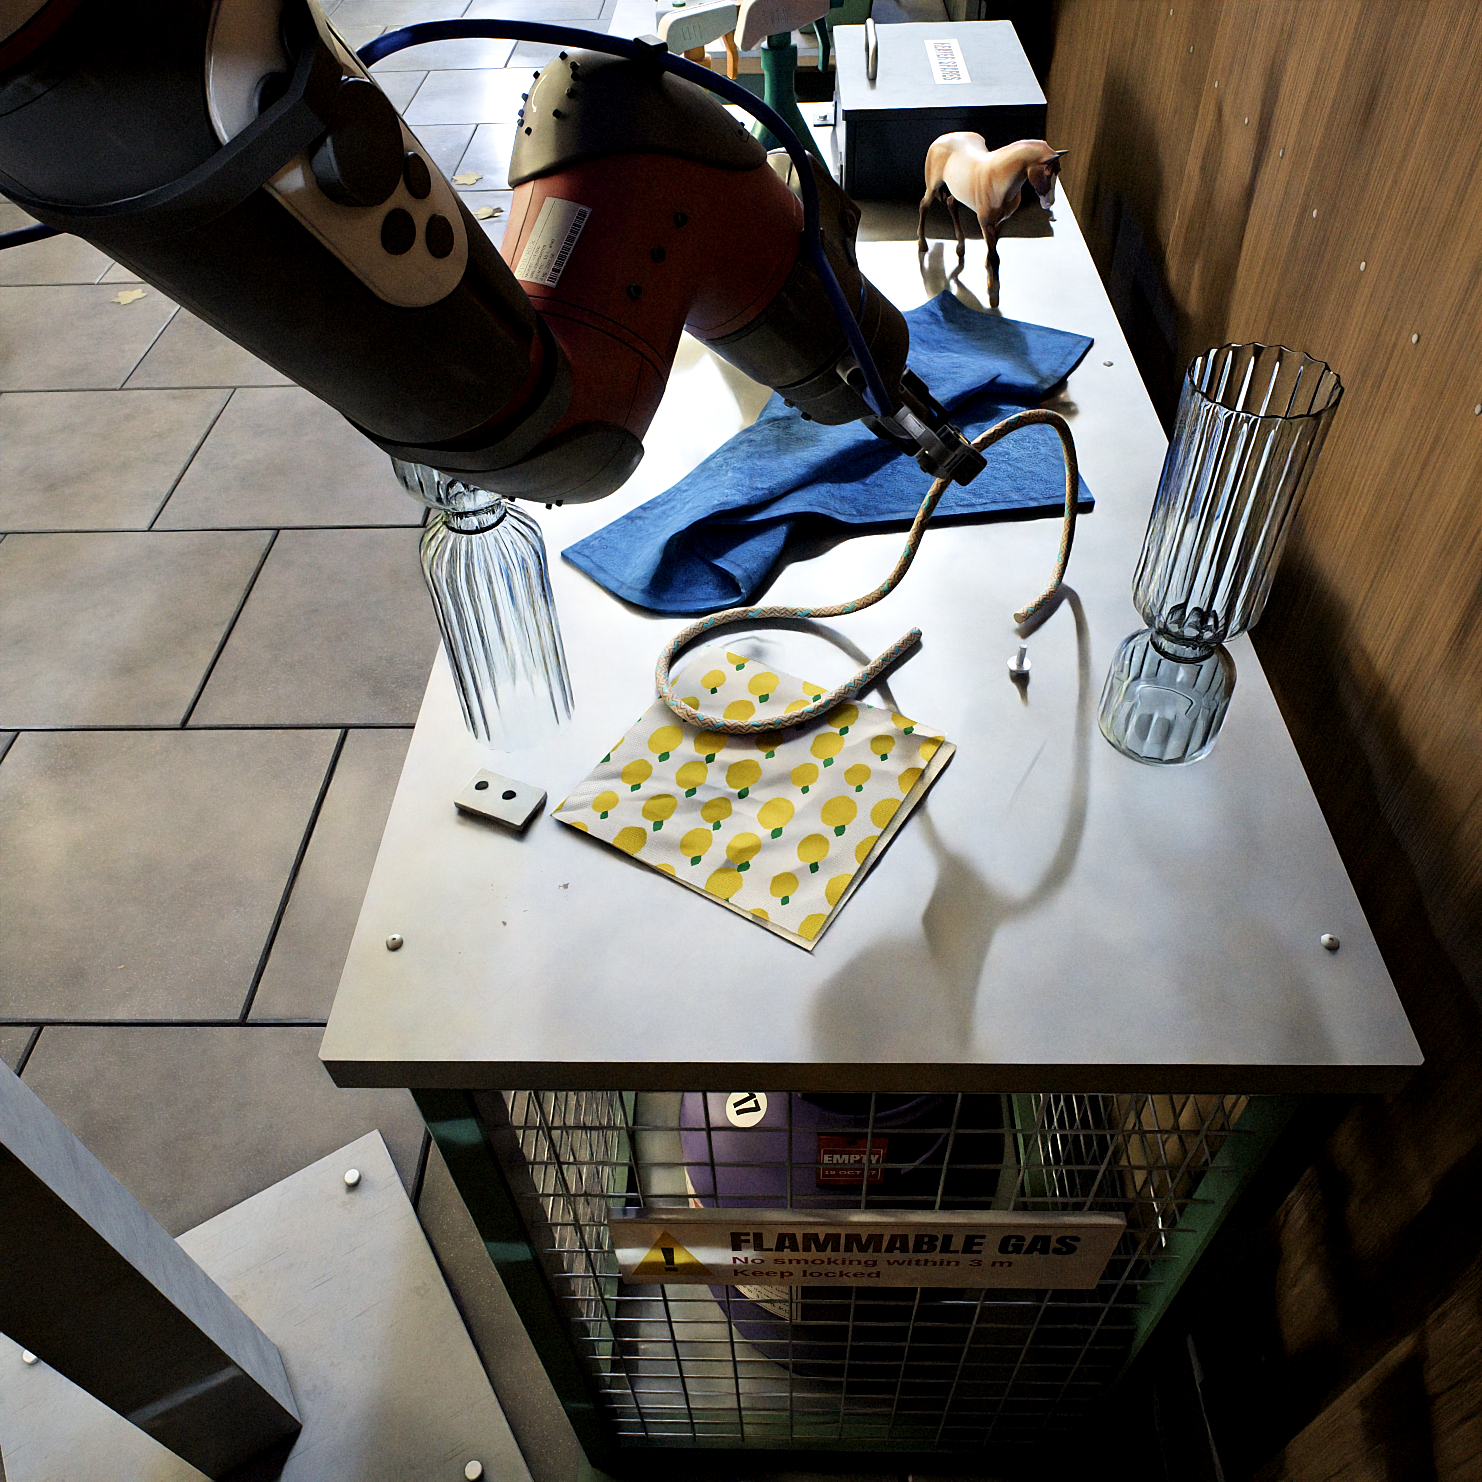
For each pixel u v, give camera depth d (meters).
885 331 0.623
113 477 2.708
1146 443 1.008
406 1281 1.435
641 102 0.489
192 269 0.320
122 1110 1.619
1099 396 1.063
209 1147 1.577
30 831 1.975
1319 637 0.931
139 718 2.154
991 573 0.894
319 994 1.735
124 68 0.264
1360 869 0.861
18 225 3.724
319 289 0.339
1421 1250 0.786
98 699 2.193
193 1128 1.597
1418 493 0.775
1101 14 1.536
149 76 0.269
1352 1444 0.878
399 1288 1.430
